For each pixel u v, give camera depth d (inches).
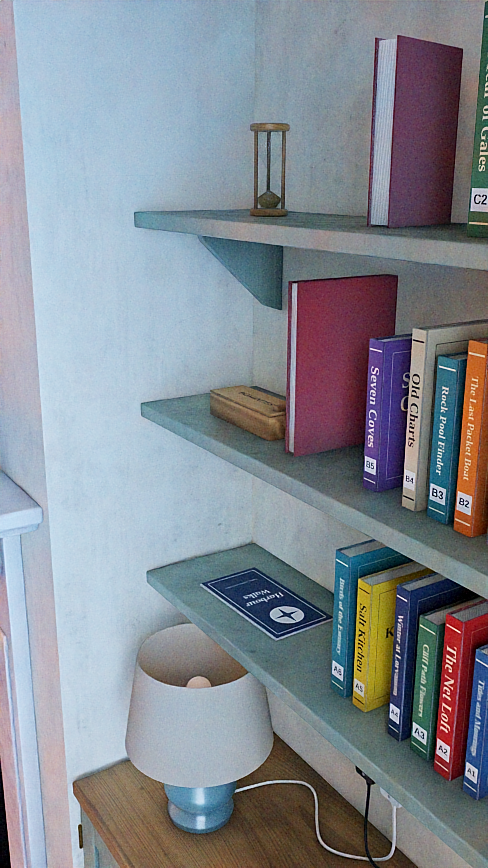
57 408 54.19
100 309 54.06
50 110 49.31
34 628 62.91
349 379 46.53
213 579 58.95
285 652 50.03
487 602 39.02
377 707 44.89
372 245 34.92
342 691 45.64
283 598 56.06
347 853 55.00
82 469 56.22
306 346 44.40
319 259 52.99
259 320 59.78
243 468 46.52
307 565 59.50
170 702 51.69
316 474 43.29
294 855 54.82
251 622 53.26
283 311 57.14
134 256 54.39
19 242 52.16
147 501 59.55
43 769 67.10
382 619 43.35
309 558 59.15
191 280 57.02
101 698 61.68
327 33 49.09
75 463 55.84
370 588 42.36
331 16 48.57
